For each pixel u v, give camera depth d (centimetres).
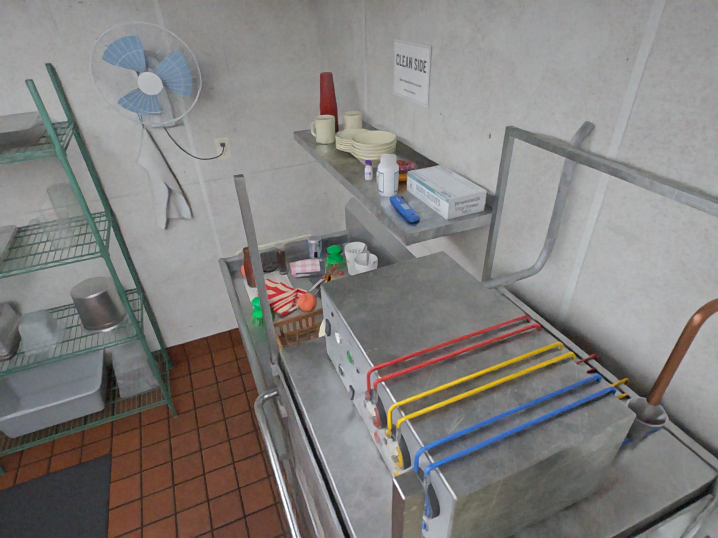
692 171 74.0
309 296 190.8
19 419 221.4
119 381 280.1
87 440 244.4
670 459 76.3
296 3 210.3
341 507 72.2
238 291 208.6
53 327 246.5
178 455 234.2
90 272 238.5
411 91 150.1
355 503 71.9
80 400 229.5
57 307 238.4
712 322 77.3
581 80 89.1
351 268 220.4
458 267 92.6
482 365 69.2
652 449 77.9
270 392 117.5
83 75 192.7
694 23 68.4
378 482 74.8
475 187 122.4
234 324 294.2
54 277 232.5
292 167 252.5
